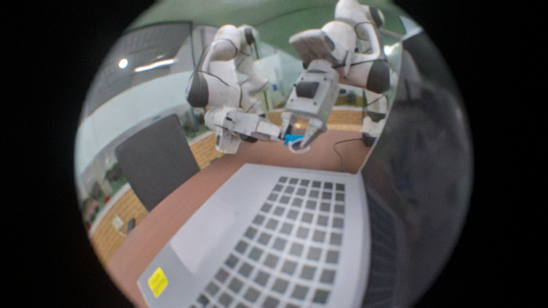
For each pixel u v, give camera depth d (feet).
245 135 0.842
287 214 0.436
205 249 0.330
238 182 0.674
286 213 0.444
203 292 0.181
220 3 1.633
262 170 0.742
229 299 0.175
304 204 0.465
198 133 22.137
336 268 0.226
